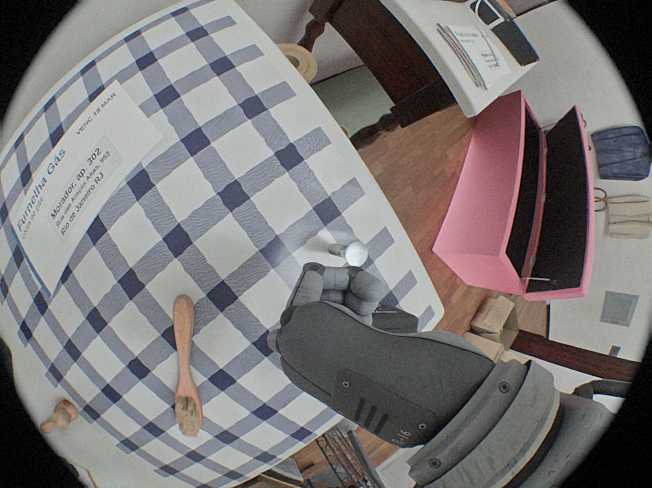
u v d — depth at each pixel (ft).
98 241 0.523
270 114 0.713
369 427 0.242
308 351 0.274
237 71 0.658
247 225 0.708
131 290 0.573
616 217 3.249
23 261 0.361
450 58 0.790
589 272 1.886
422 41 0.781
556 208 3.084
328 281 0.429
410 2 0.711
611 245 3.793
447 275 4.442
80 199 0.477
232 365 0.698
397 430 0.204
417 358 0.219
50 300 0.426
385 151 3.762
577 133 2.569
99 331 0.517
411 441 0.201
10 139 0.264
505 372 0.171
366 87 2.906
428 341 0.236
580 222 2.280
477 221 3.476
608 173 3.015
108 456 0.441
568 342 7.145
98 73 0.443
